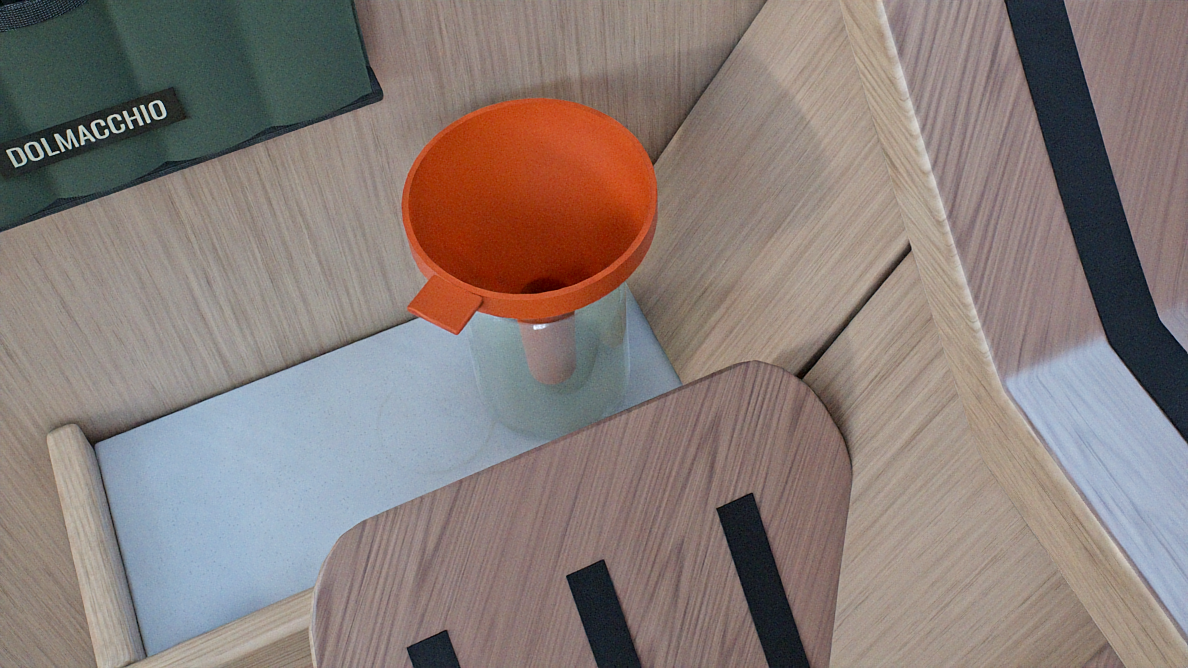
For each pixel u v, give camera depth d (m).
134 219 0.547
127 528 0.601
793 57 0.598
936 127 0.349
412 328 0.661
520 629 0.521
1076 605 0.478
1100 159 0.360
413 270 0.643
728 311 0.615
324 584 0.498
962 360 0.367
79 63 0.454
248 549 0.594
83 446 0.605
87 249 0.548
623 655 0.532
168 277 0.578
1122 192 0.364
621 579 0.531
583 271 0.588
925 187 0.352
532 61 0.581
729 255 0.617
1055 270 0.359
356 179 0.585
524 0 0.555
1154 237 0.367
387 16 0.530
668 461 0.533
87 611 0.557
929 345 0.533
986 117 0.352
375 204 0.601
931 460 0.528
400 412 0.633
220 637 0.548
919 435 0.533
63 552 0.680
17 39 0.438
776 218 0.598
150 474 0.617
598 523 0.526
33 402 0.596
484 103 0.586
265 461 0.620
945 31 0.348
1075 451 0.343
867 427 0.552
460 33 0.552
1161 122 0.366
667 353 0.642
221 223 0.569
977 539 0.510
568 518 0.523
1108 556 0.330
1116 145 0.363
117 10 0.448
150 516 0.605
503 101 0.590
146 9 0.451
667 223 0.650
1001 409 0.356
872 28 0.349
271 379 0.646
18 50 0.441
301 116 0.512
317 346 0.652
